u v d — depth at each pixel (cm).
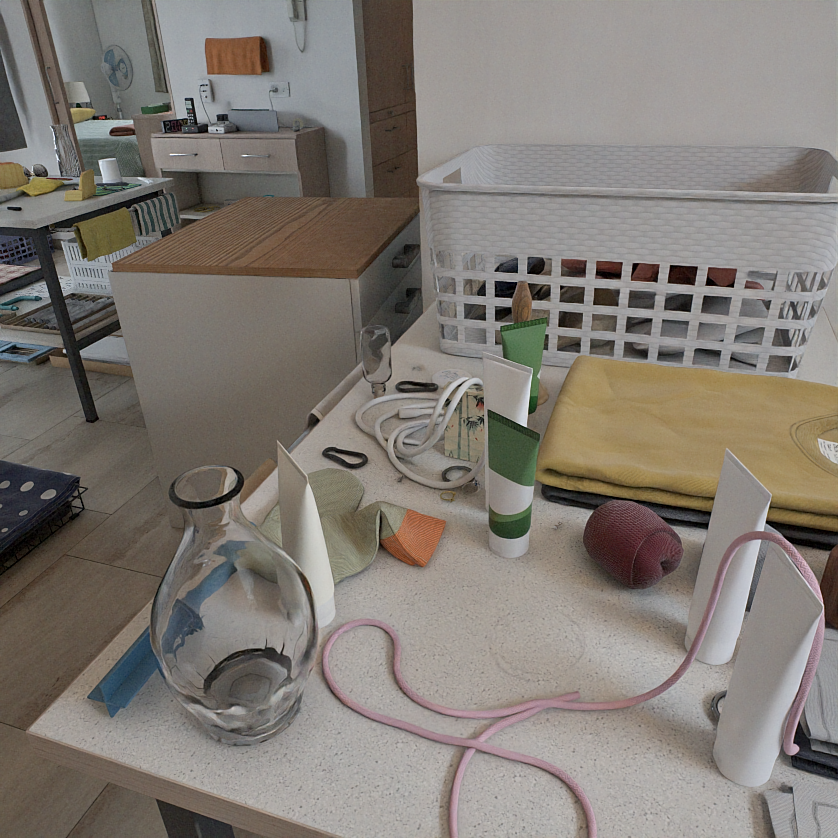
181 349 176.6
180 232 193.9
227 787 47.6
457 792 46.2
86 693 55.0
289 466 54.4
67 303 282.9
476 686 54.2
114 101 772.9
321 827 45.0
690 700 52.3
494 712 51.4
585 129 121.8
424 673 55.5
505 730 50.7
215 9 382.1
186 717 52.7
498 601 62.1
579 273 111.3
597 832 44.0
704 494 67.3
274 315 166.4
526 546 67.4
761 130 113.4
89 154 568.3
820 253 84.8
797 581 39.6
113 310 275.4
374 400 95.5
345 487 77.1
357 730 51.1
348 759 49.1
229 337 172.0
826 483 69.3
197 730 51.6
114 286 172.1
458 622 60.1
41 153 463.4
